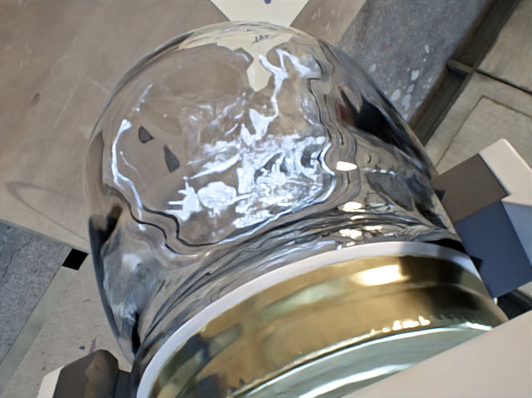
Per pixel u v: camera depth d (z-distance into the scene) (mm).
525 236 93
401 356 100
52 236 256
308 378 96
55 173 243
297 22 278
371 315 94
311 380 99
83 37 223
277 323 98
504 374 59
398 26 1674
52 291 1410
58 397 123
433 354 103
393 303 96
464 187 100
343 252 102
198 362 103
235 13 256
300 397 102
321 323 95
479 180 99
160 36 241
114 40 230
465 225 95
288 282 101
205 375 100
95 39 226
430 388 63
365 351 94
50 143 235
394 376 69
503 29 1783
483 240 96
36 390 1526
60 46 219
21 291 1360
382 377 103
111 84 239
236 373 96
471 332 98
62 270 1398
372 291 98
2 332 1381
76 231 262
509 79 1727
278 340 95
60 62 222
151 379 113
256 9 261
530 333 61
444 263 107
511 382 58
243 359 96
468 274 109
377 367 101
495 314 104
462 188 100
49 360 1504
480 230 95
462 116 1784
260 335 98
